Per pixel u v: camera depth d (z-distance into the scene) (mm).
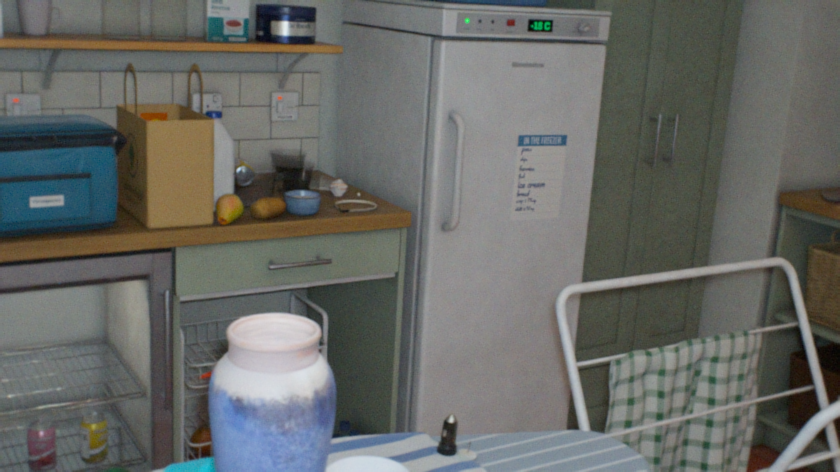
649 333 3343
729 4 3147
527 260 2810
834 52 3193
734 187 3357
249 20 2871
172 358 2403
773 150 3206
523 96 2661
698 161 3261
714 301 3474
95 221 2229
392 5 2692
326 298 3066
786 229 3229
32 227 2154
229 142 2448
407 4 2629
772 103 3195
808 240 3302
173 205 2299
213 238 2335
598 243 3121
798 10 3082
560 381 2994
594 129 2818
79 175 2174
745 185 3315
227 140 2447
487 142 2638
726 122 3272
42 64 2607
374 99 2822
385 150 2790
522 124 2683
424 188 2647
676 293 3363
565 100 2738
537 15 2622
